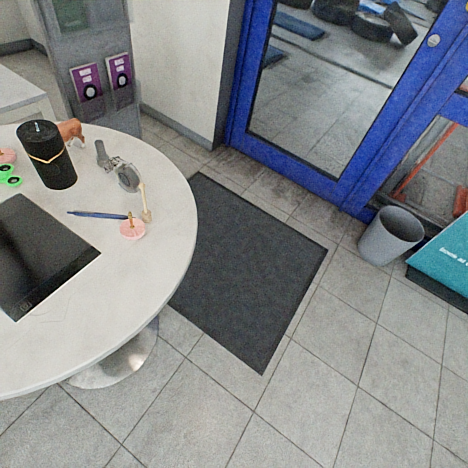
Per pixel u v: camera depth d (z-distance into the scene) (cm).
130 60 117.9
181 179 70.6
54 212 58.0
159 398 103.5
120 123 131.4
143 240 57.8
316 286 145.4
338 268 155.0
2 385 39.4
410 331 139.5
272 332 125.8
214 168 186.6
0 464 85.8
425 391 122.9
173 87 180.1
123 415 98.5
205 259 142.4
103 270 52.3
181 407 103.1
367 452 105.2
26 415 93.8
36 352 42.5
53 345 43.5
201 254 143.8
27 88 82.5
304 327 130.6
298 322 131.5
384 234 143.4
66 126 64.7
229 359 116.1
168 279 53.6
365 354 128.1
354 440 106.8
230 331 122.7
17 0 211.6
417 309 148.2
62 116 190.4
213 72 157.6
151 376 107.3
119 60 110.8
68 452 90.2
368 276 155.5
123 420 97.7
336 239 168.0
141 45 173.6
